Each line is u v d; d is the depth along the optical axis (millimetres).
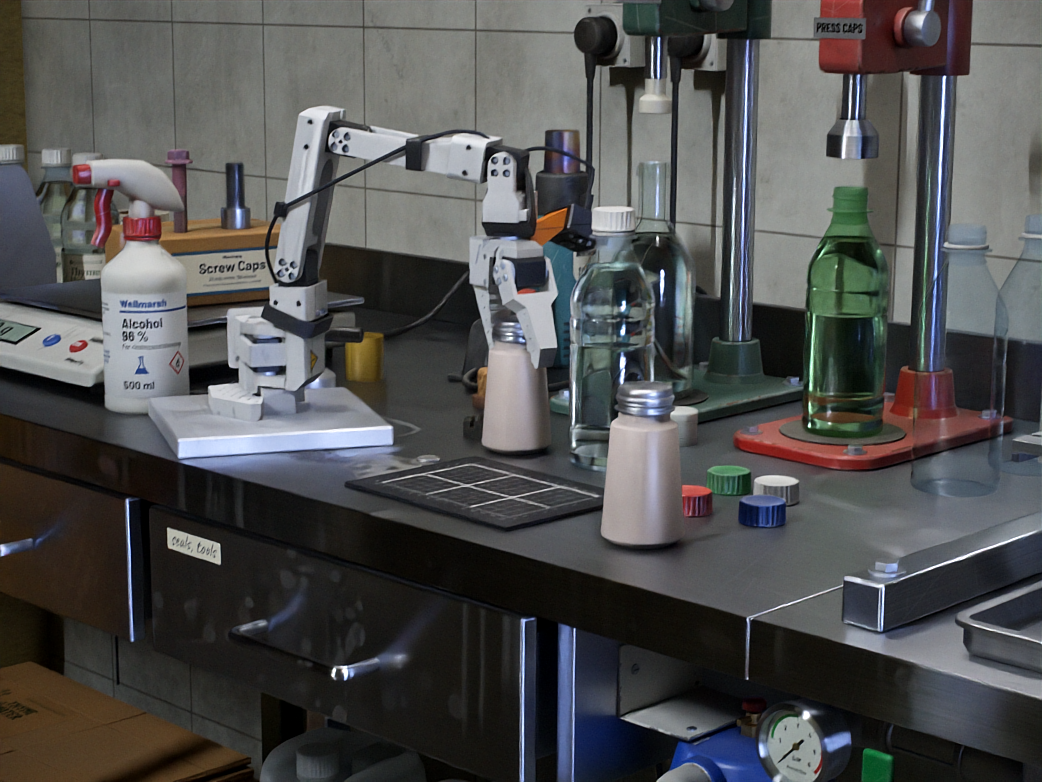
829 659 1203
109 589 1741
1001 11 1933
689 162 2224
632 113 2272
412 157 1646
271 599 1583
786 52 2114
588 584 1334
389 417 1810
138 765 2616
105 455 1710
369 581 1497
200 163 2837
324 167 1712
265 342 1728
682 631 1282
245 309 1788
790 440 1671
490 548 1396
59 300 2056
